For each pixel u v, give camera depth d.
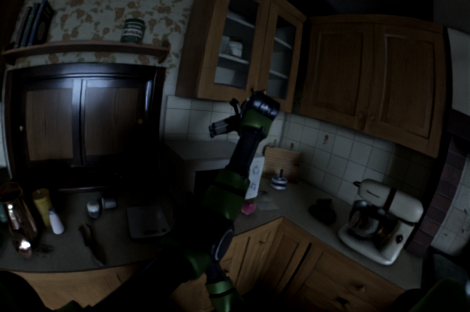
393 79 0.648
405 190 0.824
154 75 0.876
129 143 1.027
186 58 0.868
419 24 0.403
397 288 0.405
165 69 0.899
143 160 1.117
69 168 0.780
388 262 0.532
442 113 0.445
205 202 0.369
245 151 0.417
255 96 0.440
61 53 0.520
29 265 0.247
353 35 0.775
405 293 0.118
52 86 0.595
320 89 1.025
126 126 0.983
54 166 0.722
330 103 0.984
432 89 0.474
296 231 0.871
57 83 0.611
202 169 0.805
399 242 0.516
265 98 0.445
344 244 0.729
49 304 0.281
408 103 0.603
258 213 0.949
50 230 0.444
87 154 0.871
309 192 1.295
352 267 0.607
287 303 0.925
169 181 0.961
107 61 0.704
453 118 0.383
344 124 0.925
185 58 0.879
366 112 0.808
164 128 1.027
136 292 0.173
